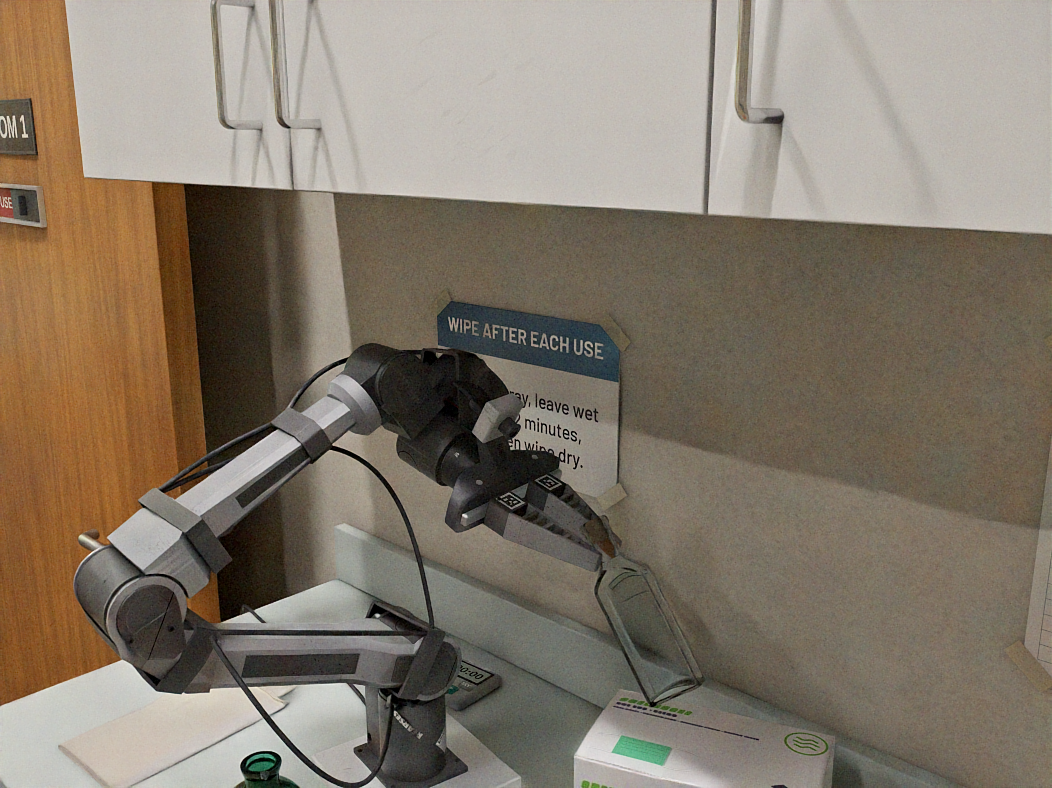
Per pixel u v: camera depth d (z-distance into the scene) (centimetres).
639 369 102.0
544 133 62.4
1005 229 44.7
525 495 88.0
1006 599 80.3
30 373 165.4
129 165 101.2
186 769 100.7
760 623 97.2
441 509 128.4
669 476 101.7
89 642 168.8
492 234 113.1
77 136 137.3
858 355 85.3
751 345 92.4
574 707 111.4
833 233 84.9
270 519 158.9
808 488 90.9
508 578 121.8
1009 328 76.4
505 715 109.9
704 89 54.0
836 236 84.7
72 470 160.3
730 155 53.6
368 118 73.9
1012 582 79.7
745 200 53.5
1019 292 75.4
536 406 112.6
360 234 129.8
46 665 186.4
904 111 46.9
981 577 81.3
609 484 107.1
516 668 119.6
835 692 92.8
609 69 58.1
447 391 90.0
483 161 66.5
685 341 97.4
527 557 118.7
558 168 62.1
